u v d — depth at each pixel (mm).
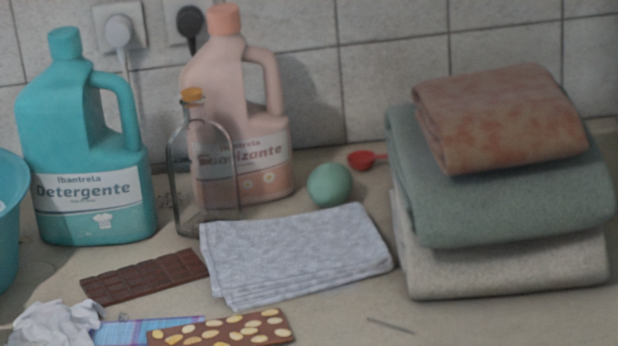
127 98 1837
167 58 2035
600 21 1930
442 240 1610
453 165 1610
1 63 2071
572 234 1624
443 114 1646
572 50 1955
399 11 1957
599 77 1970
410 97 2020
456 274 1640
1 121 2120
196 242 1894
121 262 1883
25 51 2057
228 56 1856
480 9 1942
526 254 1630
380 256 1732
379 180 1954
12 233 1836
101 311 1767
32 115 1853
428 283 1648
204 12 1984
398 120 1782
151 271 1833
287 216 1912
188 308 1753
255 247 1820
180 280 1801
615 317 1576
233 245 1835
